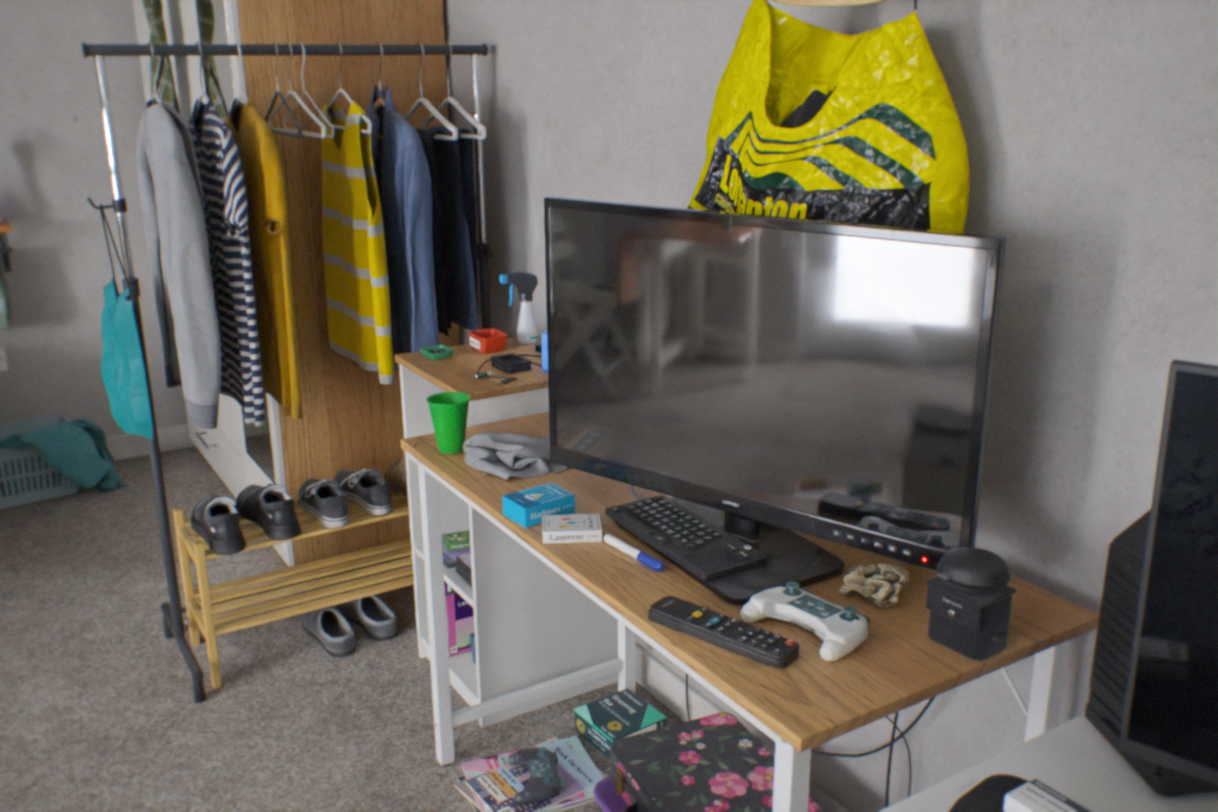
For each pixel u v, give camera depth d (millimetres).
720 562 1575
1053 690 1520
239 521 2612
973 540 1437
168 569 2685
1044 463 1571
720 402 1629
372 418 3193
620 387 1745
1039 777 1165
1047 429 1558
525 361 2428
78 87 3857
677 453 1704
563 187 2630
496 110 2866
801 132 1605
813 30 1634
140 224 4076
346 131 2569
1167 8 1312
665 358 1674
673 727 2108
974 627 1341
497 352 2596
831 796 2120
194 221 2293
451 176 2780
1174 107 1325
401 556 3053
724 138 1697
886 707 1274
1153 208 1369
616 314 1714
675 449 1705
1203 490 982
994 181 1566
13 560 3380
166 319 2677
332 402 3116
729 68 1683
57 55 3799
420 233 2568
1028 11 1474
